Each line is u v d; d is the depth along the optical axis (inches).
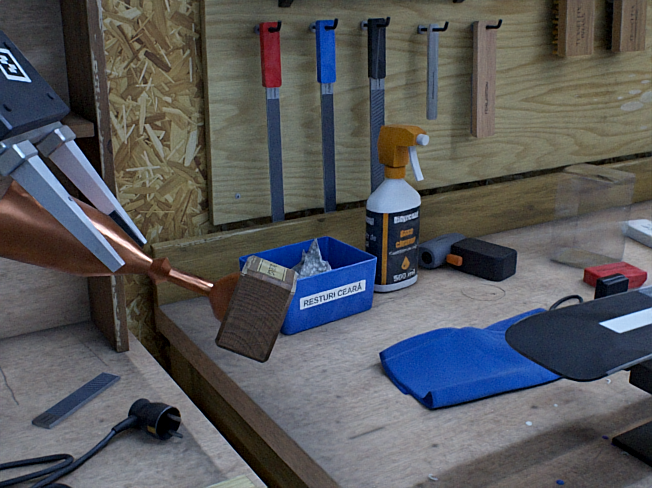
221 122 46.15
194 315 45.34
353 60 49.66
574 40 56.22
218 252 47.52
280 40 46.67
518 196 59.56
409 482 31.20
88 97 37.63
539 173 62.34
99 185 22.91
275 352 41.25
